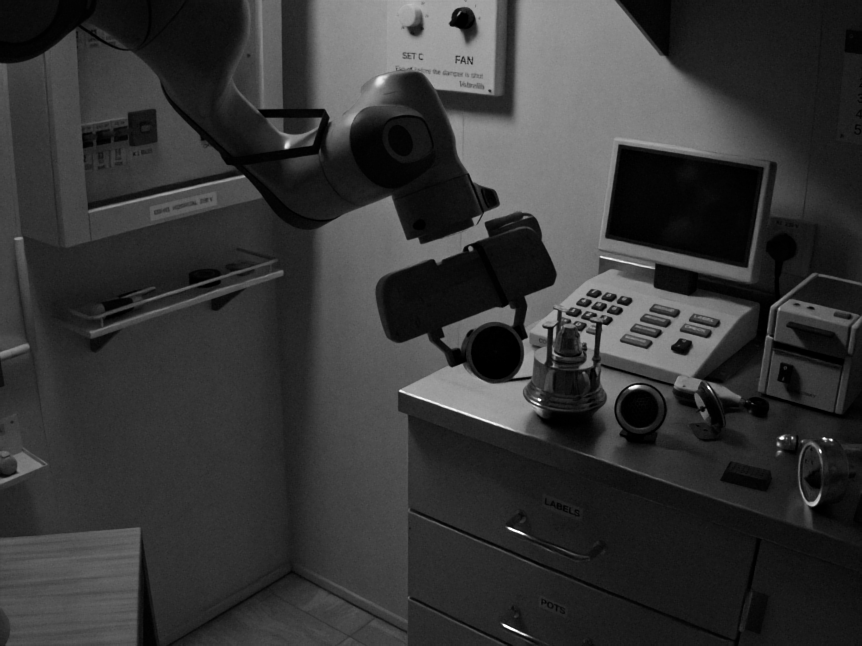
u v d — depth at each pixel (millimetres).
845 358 1097
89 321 1630
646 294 1374
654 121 1442
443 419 1156
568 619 1133
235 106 941
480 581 1209
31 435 1675
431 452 1200
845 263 1312
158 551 1991
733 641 996
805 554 911
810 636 929
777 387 1164
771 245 1335
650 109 1440
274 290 2100
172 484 1984
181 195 1650
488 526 1174
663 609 1040
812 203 1320
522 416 1126
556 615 1144
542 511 1113
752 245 1288
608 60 1461
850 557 868
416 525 1255
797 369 1140
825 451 906
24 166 1503
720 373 1239
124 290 1776
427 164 974
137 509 1919
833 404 1121
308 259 2011
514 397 1176
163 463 1951
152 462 1926
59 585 992
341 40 1790
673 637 1041
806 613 926
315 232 1976
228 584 2190
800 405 1157
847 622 898
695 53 1368
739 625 975
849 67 1225
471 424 1130
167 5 767
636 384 1065
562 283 1632
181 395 1951
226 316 2003
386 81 990
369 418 2027
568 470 1058
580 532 1085
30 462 1625
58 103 1409
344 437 2095
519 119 1594
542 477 1099
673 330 1282
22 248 1554
